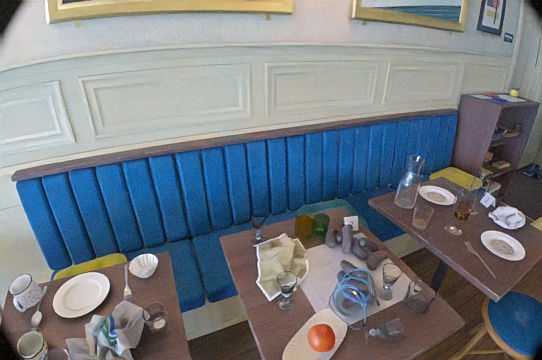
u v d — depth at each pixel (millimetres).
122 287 883
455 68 2010
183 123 1361
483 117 2021
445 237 1126
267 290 888
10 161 1087
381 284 915
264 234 1140
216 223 1542
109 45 1081
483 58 2100
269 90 1474
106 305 816
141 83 1201
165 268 968
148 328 759
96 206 1244
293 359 686
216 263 1352
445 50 1847
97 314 785
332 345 686
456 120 2143
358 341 738
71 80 1071
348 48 1545
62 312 758
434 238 1122
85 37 1027
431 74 1938
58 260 1240
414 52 1764
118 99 1194
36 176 1097
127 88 1190
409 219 1240
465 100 2132
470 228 1176
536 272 1826
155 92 1250
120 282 901
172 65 1223
